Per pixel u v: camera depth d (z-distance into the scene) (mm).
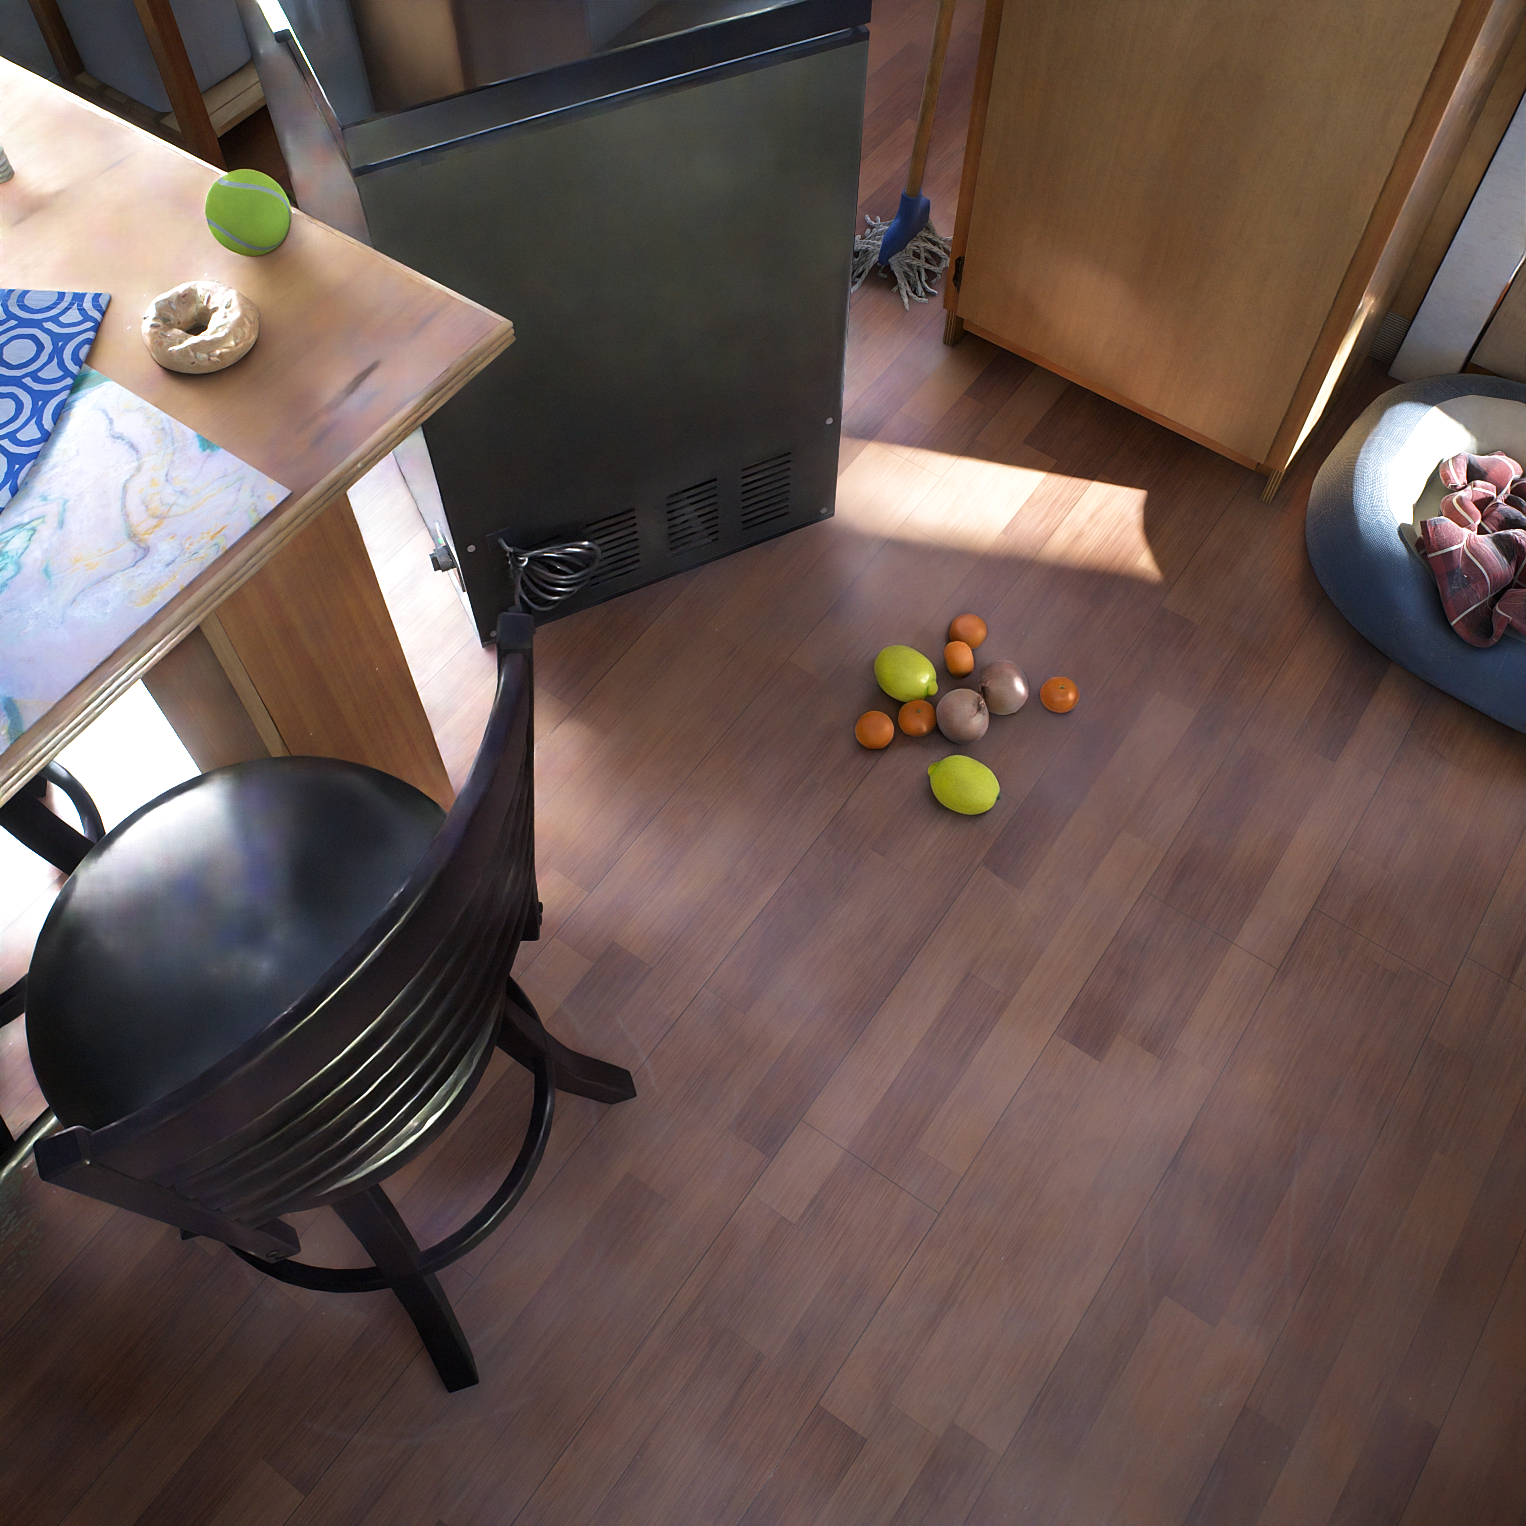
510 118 1397
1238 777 1962
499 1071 1739
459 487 1776
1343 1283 1621
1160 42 1729
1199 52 1709
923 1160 1691
